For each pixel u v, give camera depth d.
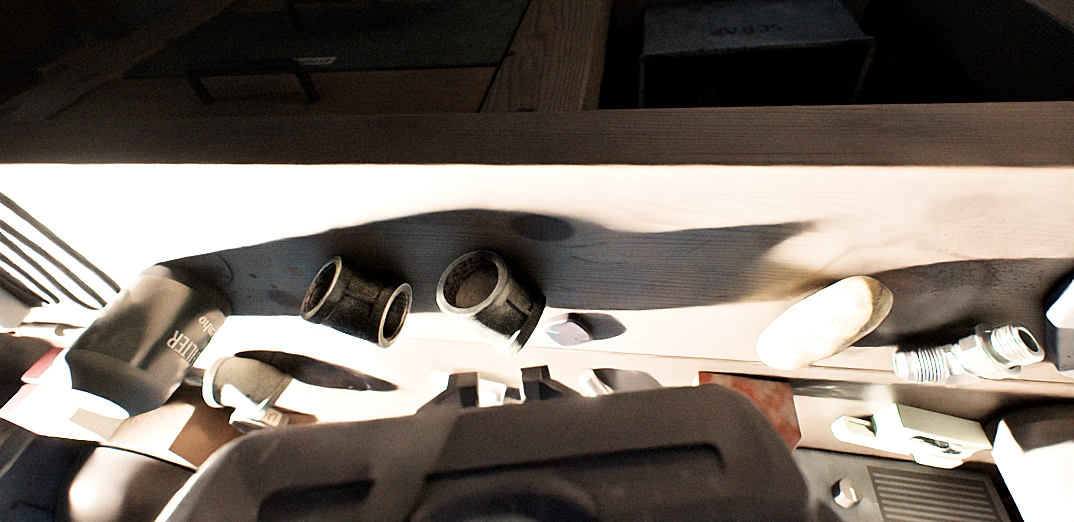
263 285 0.422
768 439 0.160
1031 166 0.242
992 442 0.406
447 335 0.439
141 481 0.598
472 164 0.293
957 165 0.248
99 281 0.459
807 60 0.838
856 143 0.268
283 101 0.467
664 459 0.157
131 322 0.378
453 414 0.180
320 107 0.450
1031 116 0.269
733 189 0.277
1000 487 0.494
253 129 0.351
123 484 0.589
